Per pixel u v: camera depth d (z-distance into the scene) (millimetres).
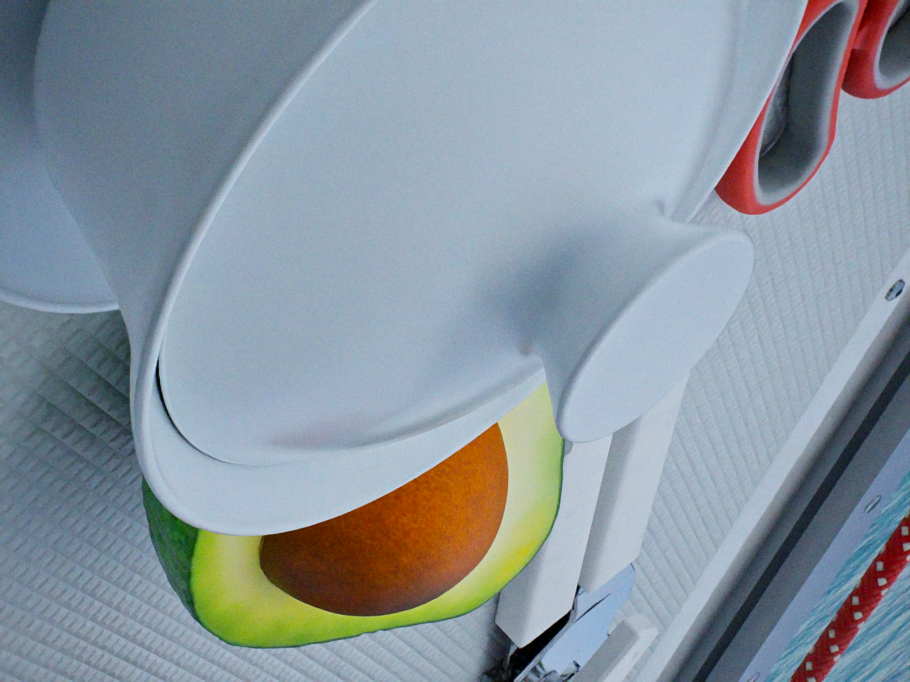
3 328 297
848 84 442
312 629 348
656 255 207
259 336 206
